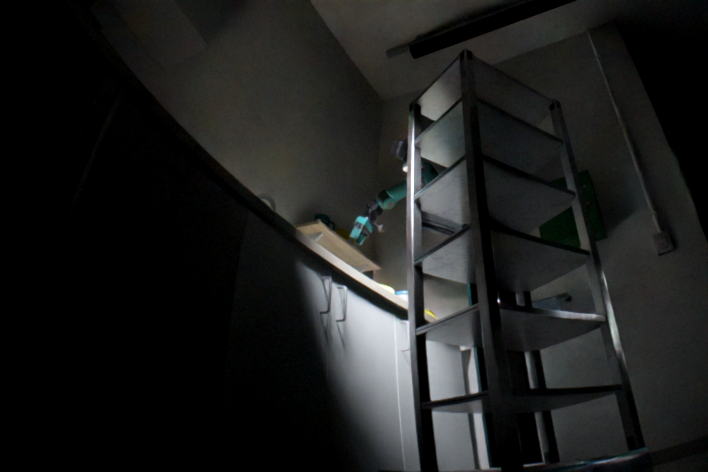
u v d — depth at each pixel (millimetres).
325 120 2763
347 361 1164
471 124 1584
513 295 1625
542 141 1903
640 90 2968
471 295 1499
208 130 1727
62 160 555
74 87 661
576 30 3538
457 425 1490
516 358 1392
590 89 3119
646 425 1446
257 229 1114
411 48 3247
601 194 2512
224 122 1856
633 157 2593
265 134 2132
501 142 1874
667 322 1829
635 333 1841
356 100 3269
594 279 1443
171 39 1487
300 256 1242
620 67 3172
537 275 1560
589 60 3318
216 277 841
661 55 3812
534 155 1951
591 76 3201
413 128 1897
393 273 2493
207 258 845
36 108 531
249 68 2193
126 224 651
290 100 2470
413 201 1619
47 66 592
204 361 648
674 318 1832
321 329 1145
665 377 1612
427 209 1659
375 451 976
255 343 864
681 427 1380
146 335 542
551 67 3392
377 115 3509
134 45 1427
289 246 1215
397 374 1362
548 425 1181
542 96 2088
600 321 1296
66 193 521
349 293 1383
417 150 1823
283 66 2519
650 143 2651
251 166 1926
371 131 3313
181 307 683
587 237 1572
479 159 1484
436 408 985
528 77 3393
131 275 596
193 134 1622
